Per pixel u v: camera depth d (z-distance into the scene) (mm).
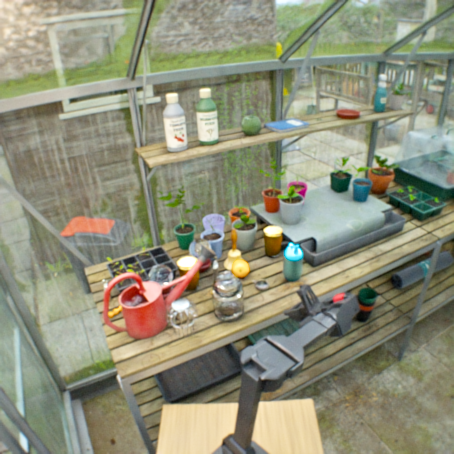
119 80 1169
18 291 1349
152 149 1282
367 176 2002
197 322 1149
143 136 1285
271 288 1285
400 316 1792
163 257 1393
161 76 1228
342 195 1703
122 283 1258
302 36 1258
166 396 1413
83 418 1672
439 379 1754
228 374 1485
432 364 1840
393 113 1606
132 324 1062
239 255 1367
